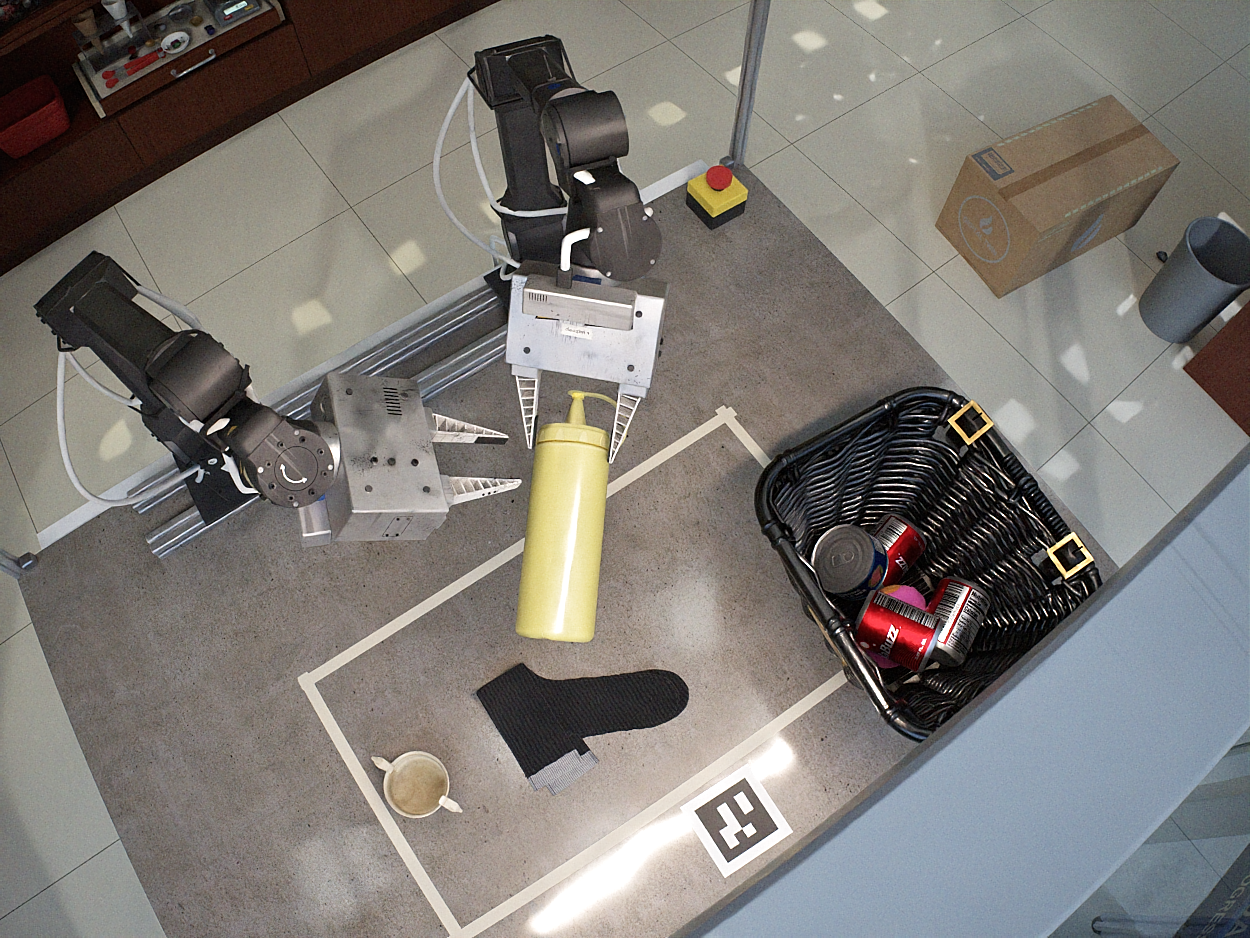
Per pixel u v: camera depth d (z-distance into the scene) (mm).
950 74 2818
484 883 984
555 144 694
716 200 1339
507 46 881
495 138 2676
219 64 2449
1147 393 2293
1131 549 2100
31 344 2375
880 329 1303
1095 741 135
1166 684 139
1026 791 132
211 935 949
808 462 979
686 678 1087
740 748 1050
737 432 1231
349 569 1148
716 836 1006
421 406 768
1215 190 2625
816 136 2680
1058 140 2292
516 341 787
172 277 2466
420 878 985
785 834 1006
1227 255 2219
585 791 1030
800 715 1066
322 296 2428
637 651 1102
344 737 1055
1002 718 137
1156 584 147
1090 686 139
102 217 2573
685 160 2633
